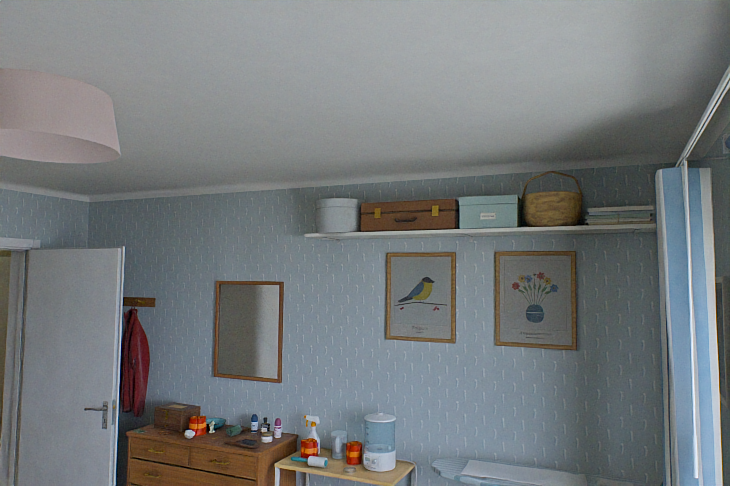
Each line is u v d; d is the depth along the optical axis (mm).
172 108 2145
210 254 3918
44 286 3854
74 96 1702
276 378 3618
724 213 2199
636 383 2782
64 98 1677
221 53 1618
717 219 2347
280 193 3715
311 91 1936
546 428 2939
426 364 3228
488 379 3079
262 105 2097
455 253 3188
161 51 1608
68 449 3670
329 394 3468
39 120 1623
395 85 1869
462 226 2946
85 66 1728
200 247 3959
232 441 3356
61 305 3782
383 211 3139
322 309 3528
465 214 2944
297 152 2863
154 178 3645
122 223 4282
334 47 1569
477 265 3146
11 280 4036
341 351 3455
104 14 1386
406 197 3348
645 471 2740
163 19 1410
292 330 3607
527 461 2967
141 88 1923
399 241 3347
